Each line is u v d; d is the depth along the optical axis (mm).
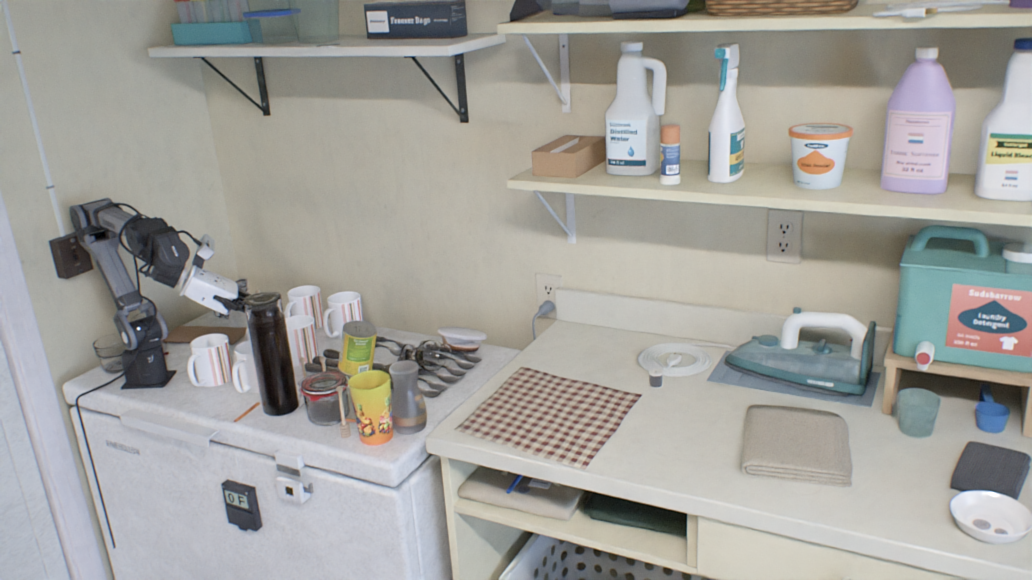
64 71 2044
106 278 2006
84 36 2079
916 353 1529
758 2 1500
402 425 1746
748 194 1579
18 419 2057
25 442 2080
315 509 1806
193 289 1807
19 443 2066
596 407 1708
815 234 1791
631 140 1721
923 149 1489
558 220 1964
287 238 2461
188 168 2396
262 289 2576
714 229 1885
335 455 1718
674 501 1439
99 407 2028
